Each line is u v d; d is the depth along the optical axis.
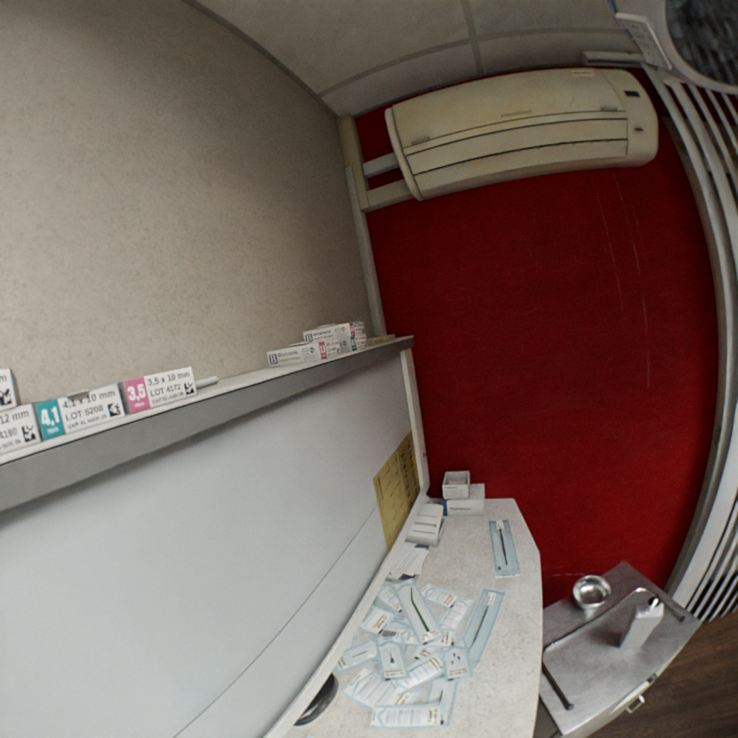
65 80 0.132
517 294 0.809
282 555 0.332
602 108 0.417
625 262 0.643
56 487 0.117
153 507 0.202
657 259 0.589
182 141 0.349
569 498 0.817
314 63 0.597
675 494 0.625
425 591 0.593
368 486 0.576
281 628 0.294
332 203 0.812
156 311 0.329
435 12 0.415
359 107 0.849
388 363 0.754
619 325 0.684
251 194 0.505
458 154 0.657
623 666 0.249
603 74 0.382
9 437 0.094
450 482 0.949
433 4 0.385
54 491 0.127
